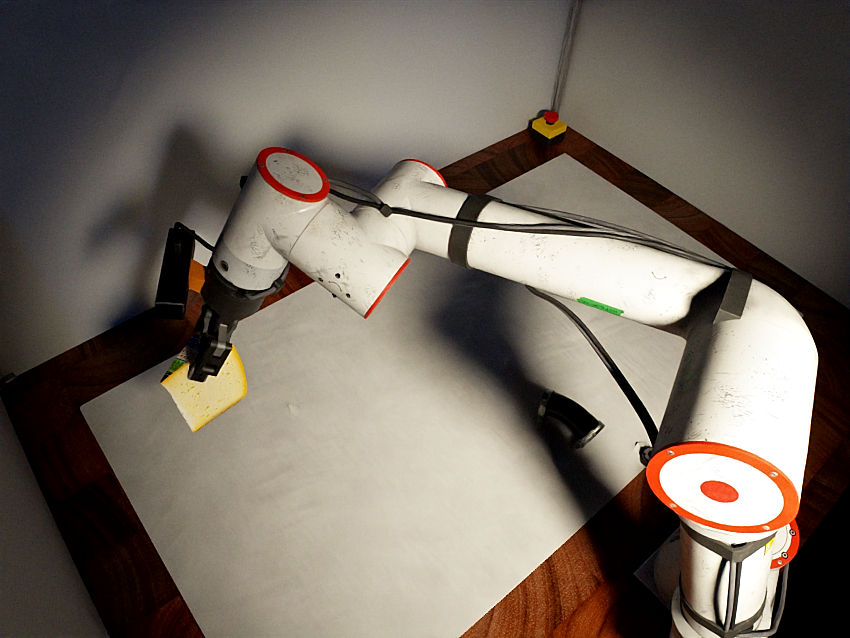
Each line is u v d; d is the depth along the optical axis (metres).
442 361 1.260
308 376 1.223
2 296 1.074
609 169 1.697
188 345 0.807
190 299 1.339
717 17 1.325
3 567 0.631
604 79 1.643
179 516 1.030
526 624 0.945
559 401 1.144
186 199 1.211
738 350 0.517
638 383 1.243
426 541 1.023
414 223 0.692
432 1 1.299
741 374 0.498
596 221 0.687
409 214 0.667
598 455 1.137
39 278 1.102
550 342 1.301
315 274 0.653
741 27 1.295
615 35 1.551
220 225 1.305
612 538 1.037
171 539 1.005
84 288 1.179
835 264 1.378
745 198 1.484
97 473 1.073
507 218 0.663
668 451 0.487
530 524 1.048
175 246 0.704
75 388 1.182
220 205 1.274
